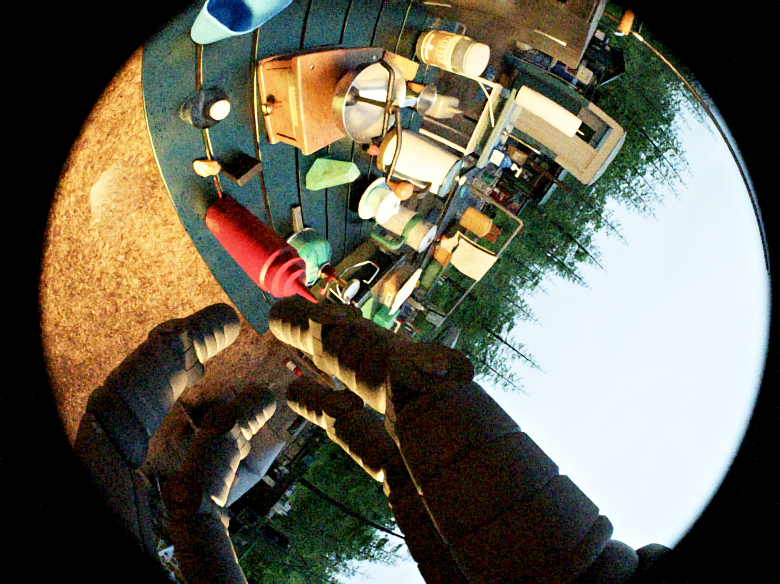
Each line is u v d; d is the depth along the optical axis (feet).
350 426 0.221
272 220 1.096
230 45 0.223
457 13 0.518
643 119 17.610
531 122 7.378
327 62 0.428
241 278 1.122
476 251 4.191
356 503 29.316
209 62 0.222
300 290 0.672
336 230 1.770
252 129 0.616
